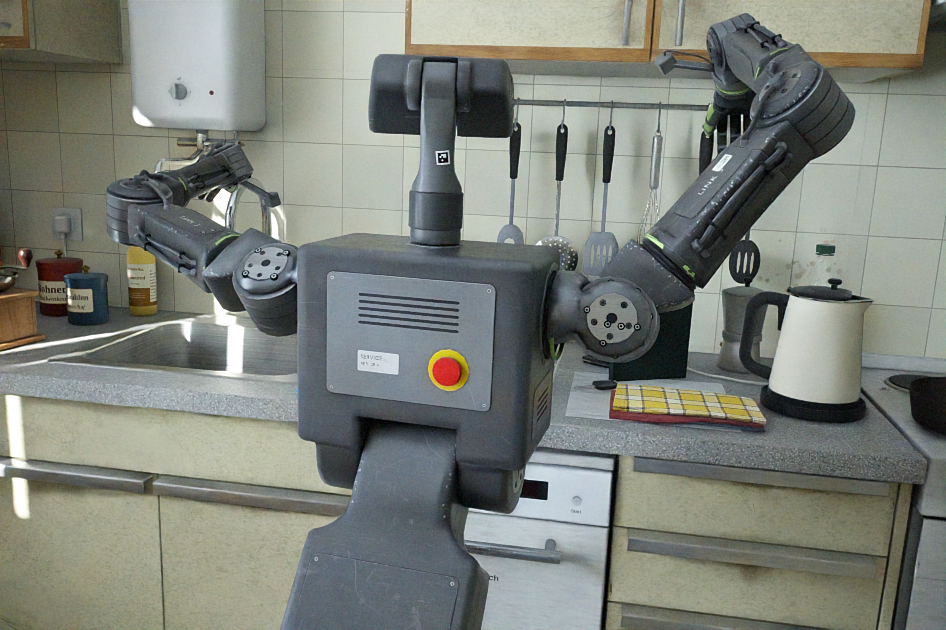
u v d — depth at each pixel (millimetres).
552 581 1464
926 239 1790
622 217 1894
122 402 1515
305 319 961
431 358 924
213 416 1533
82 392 1526
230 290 1083
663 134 1843
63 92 2077
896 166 1772
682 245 914
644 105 1799
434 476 951
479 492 956
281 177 2019
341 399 968
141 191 1202
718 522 1402
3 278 1704
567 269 1875
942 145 1749
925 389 1517
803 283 1853
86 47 1898
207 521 1579
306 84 1964
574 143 1881
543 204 1920
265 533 1562
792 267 1850
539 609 1479
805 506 1371
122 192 1193
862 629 1394
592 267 1861
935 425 1380
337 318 948
